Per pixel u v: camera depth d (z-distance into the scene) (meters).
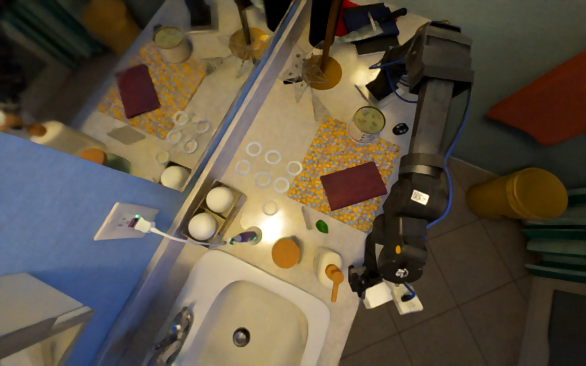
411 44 0.394
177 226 0.531
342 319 0.575
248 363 0.671
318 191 0.652
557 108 0.818
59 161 0.246
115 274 0.417
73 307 0.242
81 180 0.279
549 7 0.655
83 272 0.344
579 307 1.113
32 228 0.249
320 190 0.652
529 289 1.396
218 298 0.607
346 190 0.640
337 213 0.637
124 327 0.496
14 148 0.206
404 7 0.817
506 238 1.470
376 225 0.348
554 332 1.155
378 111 0.653
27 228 0.245
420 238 0.287
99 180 0.303
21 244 0.246
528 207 1.336
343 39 0.757
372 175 0.651
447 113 0.316
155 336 0.560
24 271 0.261
